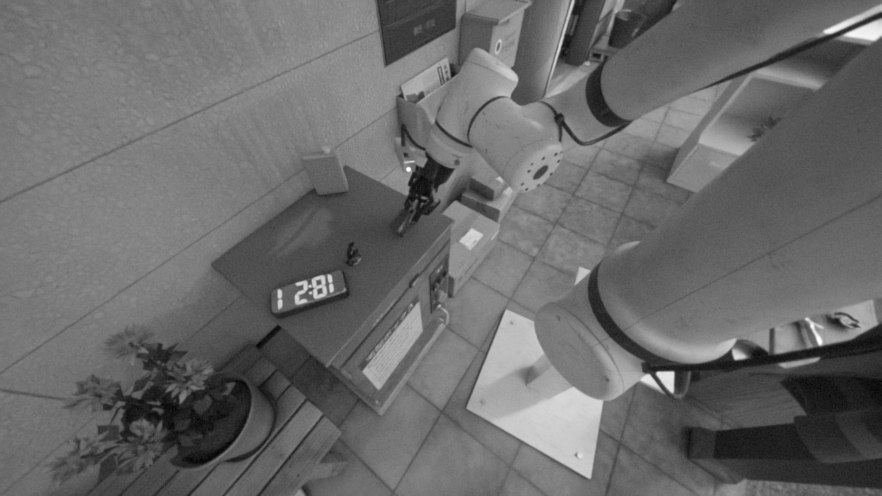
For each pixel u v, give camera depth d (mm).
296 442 738
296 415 774
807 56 1526
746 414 1038
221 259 700
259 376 834
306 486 1012
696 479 1007
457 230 1443
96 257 520
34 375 526
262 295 640
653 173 1962
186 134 545
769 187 196
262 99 626
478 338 1312
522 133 438
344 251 708
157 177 539
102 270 536
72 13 384
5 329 469
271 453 725
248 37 554
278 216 781
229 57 544
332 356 560
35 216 439
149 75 469
